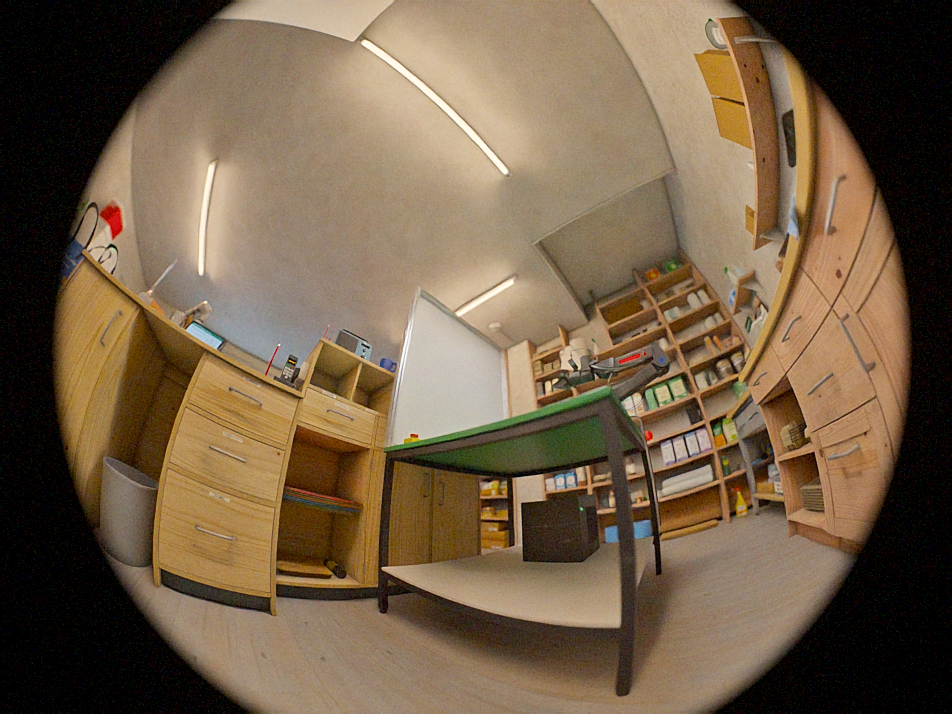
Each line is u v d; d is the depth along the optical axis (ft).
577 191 5.357
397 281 7.888
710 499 4.111
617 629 0.785
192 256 5.270
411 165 4.813
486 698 0.595
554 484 7.093
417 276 7.762
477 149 4.575
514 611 1.294
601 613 1.010
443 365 5.213
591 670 0.761
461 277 7.862
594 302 9.072
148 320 1.144
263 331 9.638
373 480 3.323
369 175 4.879
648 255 7.783
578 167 4.805
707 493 4.257
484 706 0.505
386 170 4.839
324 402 3.219
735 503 3.522
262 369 11.733
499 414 6.140
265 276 7.002
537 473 4.877
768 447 3.352
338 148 4.117
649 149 4.020
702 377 5.358
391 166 4.770
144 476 0.828
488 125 4.080
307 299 8.228
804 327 0.990
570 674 0.775
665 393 5.973
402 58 2.577
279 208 5.053
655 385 6.468
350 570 2.529
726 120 1.323
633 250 7.692
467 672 0.935
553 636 1.467
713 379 5.083
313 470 3.657
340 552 2.885
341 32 0.815
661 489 5.334
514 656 1.174
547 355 9.624
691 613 0.998
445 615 2.127
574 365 3.510
